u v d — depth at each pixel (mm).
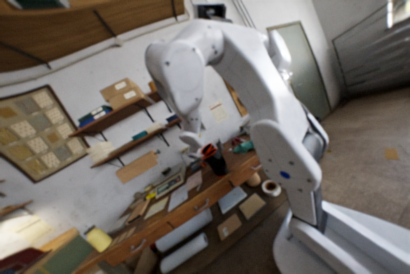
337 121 1637
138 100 874
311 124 322
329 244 297
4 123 765
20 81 773
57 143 871
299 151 211
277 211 943
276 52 338
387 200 572
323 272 329
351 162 926
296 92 1677
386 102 1322
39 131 826
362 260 314
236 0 1277
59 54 818
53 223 890
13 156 787
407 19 1188
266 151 281
